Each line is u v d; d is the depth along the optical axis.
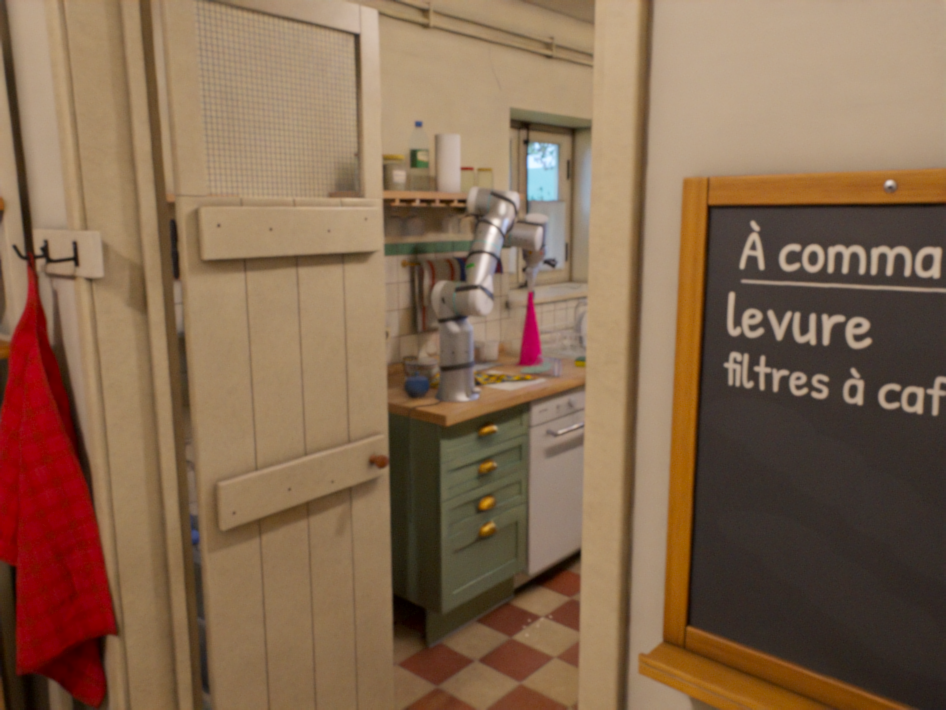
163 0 1.400
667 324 0.661
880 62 0.531
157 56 2.360
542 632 2.951
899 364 0.537
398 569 2.904
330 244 1.715
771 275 0.586
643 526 0.705
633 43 0.630
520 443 3.016
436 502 2.716
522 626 2.994
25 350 1.467
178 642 1.589
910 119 0.524
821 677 0.600
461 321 2.774
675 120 0.631
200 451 1.552
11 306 1.519
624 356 0.676
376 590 1.985
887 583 0.563
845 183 0.538
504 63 3.558
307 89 2.774
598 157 0.667
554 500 3.224
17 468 1.472
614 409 0.690
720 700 0.611
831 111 0.555
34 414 1.430
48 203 1.465
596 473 0.713
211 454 1.571
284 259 1.651
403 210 3.193
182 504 1.572
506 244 3.237
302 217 1.650
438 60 3.242
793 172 0.577
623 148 0.649
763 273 0.590
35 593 1.464
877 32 0.529
